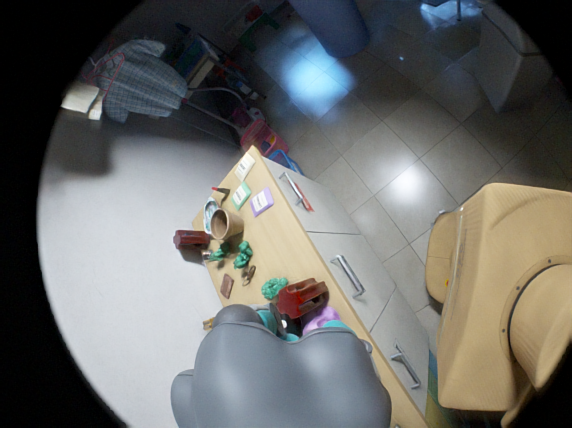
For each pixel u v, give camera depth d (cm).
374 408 5.7
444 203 120.8
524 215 20.8
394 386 48.3
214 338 6.8
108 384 29.3
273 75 200.0
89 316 36.9
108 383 29.5
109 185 66.9
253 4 184.9
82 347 29.3
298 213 77.3
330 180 158.8
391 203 136.8
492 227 23.0
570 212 16.7
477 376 20.9
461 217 40.1
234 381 5.2
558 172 81.7
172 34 168.4
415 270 126.0
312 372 6.6
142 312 53.9
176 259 79.1
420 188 128.5
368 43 151.5
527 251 20.1
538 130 88.7
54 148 43.7
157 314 58.1
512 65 61.6
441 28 120.2
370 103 148.1
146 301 57.6
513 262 21.1
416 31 131.0
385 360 51.9
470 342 22.6
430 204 124.9
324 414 5.2
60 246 37.5
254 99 207.5
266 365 6.1
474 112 112.1
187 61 142.5
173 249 80.7
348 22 124.0
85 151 60.1
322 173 162.4
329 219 101.6
